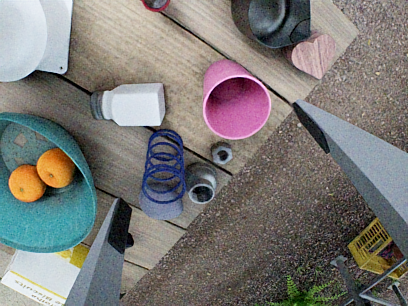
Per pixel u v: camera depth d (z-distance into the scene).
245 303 2.047
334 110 1.264
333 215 1.619
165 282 1.829
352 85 1.207
